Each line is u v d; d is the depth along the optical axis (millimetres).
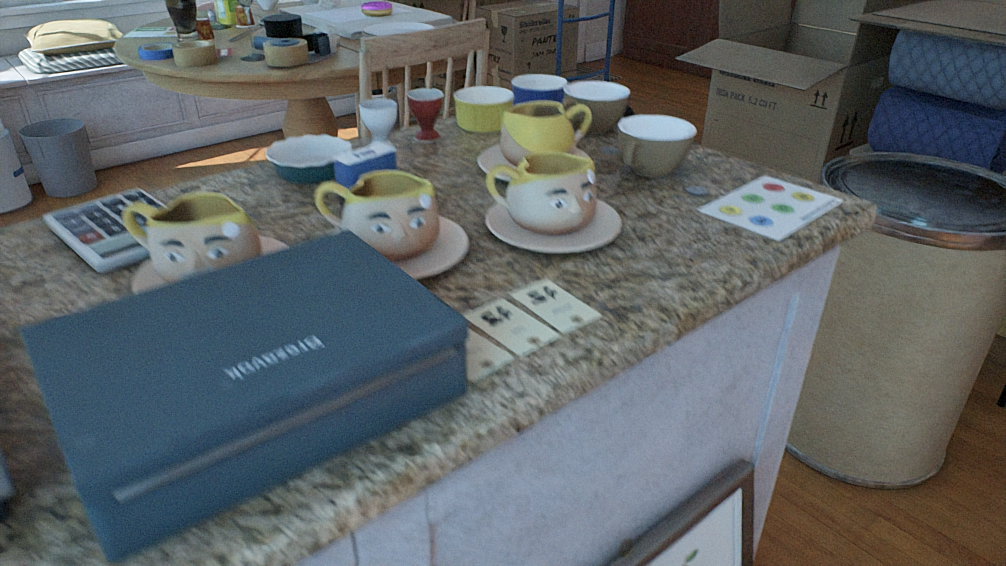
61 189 2994
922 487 1650
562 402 562
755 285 705
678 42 4764
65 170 2960
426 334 486
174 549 415
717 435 876
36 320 618
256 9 2603
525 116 866
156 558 410
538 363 569
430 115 984
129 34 2232
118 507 391
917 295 1402
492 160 926
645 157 870
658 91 4410
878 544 1512
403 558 547
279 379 444
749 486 927
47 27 3106
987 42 1733
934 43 1976
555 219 717
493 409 522
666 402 750
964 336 1438
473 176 899
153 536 412
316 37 1992
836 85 2156
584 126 910
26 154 3080
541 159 770
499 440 527
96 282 673
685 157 886
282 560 430
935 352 1454
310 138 937
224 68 1887
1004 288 1403
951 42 1948
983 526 1554
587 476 702
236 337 482
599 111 1000
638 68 4884
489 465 572
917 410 1532
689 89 4451
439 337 491
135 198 794
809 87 2020
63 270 692
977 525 1556
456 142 1005
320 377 446
